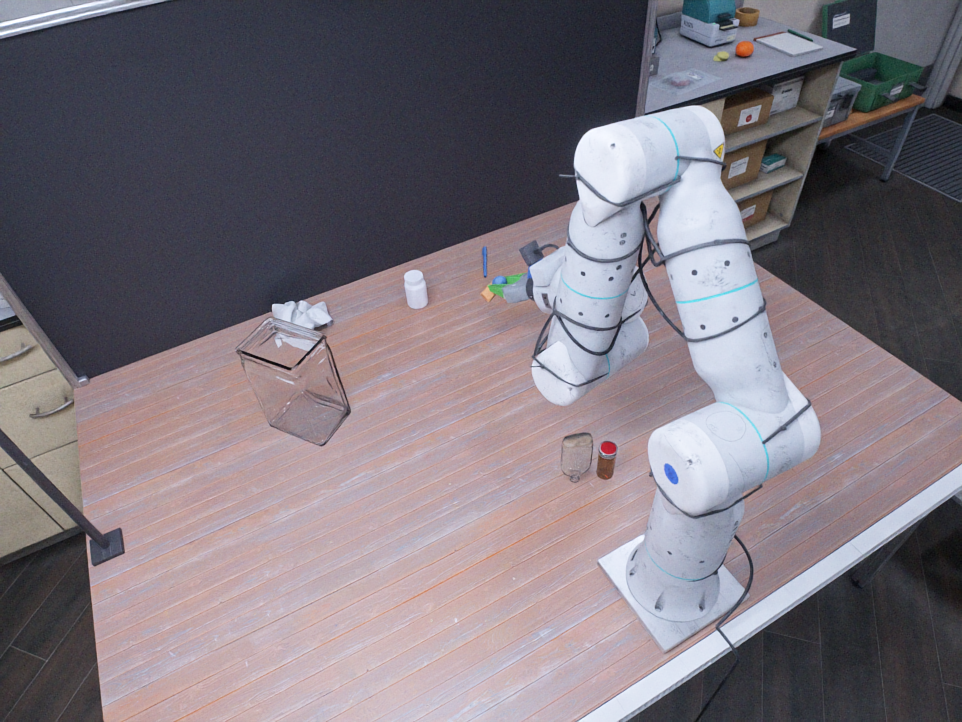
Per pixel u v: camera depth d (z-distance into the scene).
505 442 1.331
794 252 2.886
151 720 0.982
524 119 1.705
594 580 1.101
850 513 1.157
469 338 1.568
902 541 1.565
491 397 1.424
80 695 1.696
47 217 1.286
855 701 1.559
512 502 1.226
